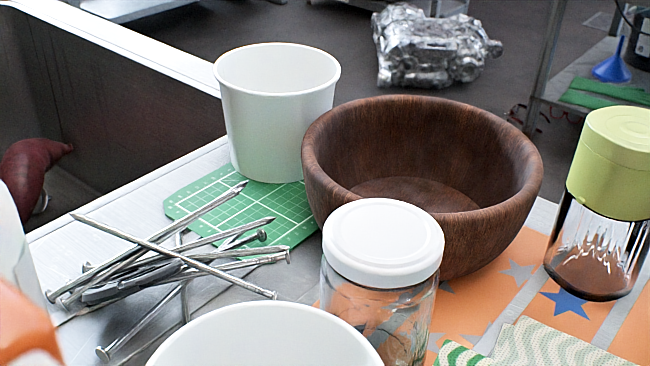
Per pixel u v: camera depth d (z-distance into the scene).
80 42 0.893
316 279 0.487
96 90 0.922
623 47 2.848
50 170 1.120
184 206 0.555
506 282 0.487
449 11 3.403
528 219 0.559
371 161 0.588
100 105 0.933
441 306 0.464
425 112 0.575
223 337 0.328
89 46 0.882
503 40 3.398
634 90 2.448
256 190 0.579
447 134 0.577
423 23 2.819
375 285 0.341
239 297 0.468
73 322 0.443
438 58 2.778
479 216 0.429
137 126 0.889
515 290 0.480
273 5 3.760
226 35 3.337
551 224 0.554
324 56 0.602
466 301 0.469
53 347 0.100
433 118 0.576
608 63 2.545
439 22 2.836
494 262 0.506
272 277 0.487
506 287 0.483
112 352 0.410
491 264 0.504
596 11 3.848
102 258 0.500
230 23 3.488
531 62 3.159
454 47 2.699
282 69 0.630
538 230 0.547
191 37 3.299
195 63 0.818
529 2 3.954
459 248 0.442
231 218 0.543
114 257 0.456
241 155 0.583
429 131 0.582
